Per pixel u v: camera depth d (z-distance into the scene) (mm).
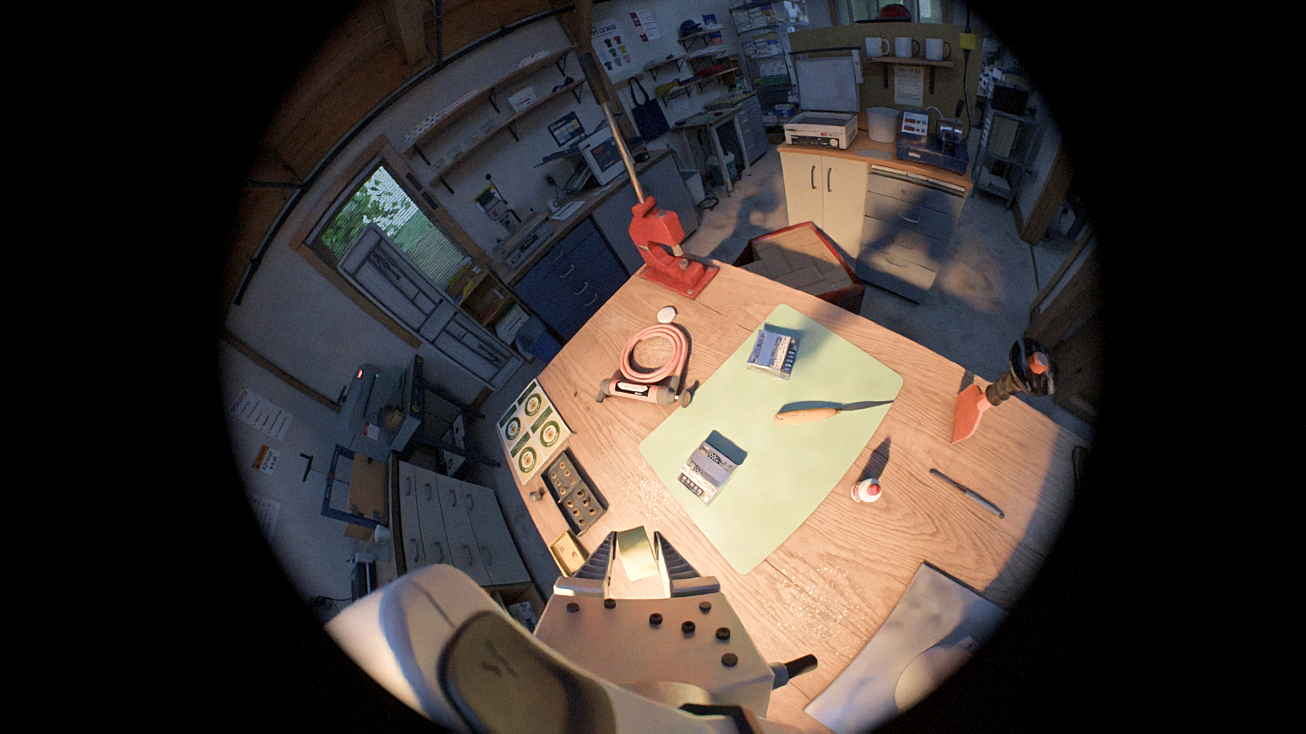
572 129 1849
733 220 2383
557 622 67
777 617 269
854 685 135
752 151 2787
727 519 407
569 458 599
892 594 211
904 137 730
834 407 443
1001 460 218
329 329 1088
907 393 387
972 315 987
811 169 1121
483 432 2069
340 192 874
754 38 1980
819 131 958
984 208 1236
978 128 1100
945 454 291
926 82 568
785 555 332
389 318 1442
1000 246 1032
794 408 478
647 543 173
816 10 2197
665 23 1718
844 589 254
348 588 455
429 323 1676
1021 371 149
